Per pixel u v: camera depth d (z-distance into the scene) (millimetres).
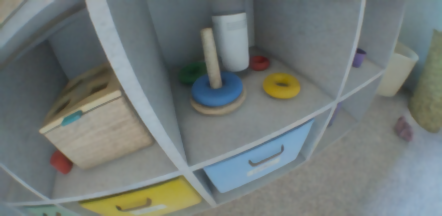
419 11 433
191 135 274
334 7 216
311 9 267
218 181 349
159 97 200
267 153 347
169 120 218
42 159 179
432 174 265
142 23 214
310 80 353
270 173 452
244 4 449
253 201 445
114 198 238
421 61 550
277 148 352
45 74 246
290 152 408
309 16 281
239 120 289
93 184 199
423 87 437
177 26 419
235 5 442
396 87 623
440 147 319
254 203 440
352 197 374
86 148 199
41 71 230
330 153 526
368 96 466
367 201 342
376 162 437
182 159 208
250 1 449
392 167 393
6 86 112
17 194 126
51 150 216
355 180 416
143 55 172
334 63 268
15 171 95
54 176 196
